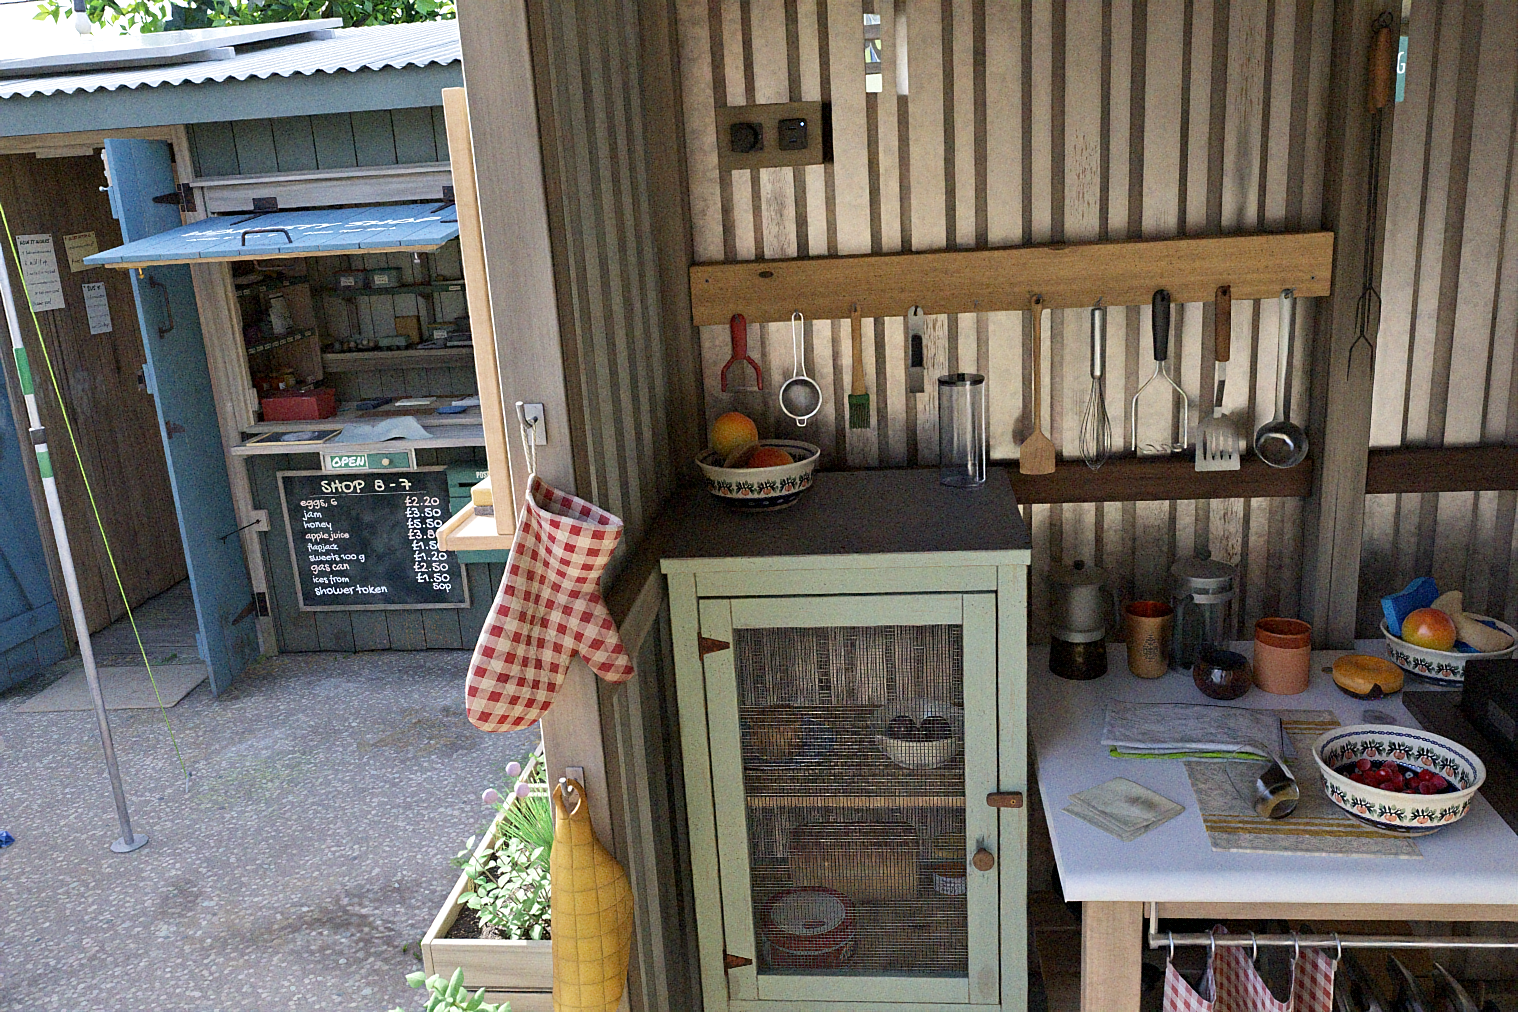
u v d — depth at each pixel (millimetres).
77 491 5176
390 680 4584
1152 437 2148
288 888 3269
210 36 5227
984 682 1751
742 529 1831
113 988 2902
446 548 1479
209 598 4457
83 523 5207
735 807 1848
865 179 2080
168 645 5085
